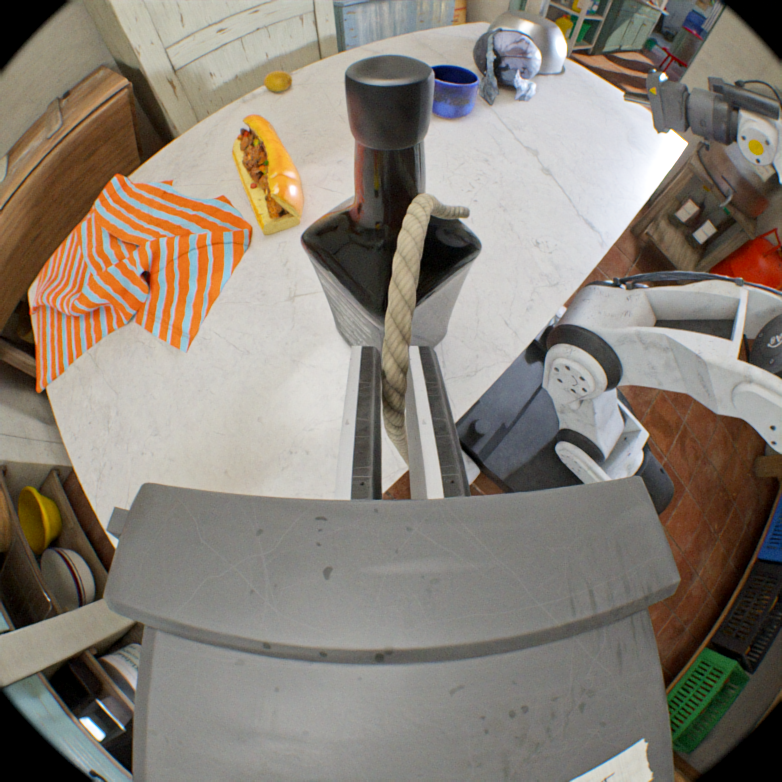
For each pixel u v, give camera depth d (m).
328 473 0.312
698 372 0.288
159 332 0.341
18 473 0.658
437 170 0.402
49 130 0.320
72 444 0.308
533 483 0.824
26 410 0.807
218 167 0.408
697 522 0.934
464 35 0.551
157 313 0.347
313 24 0.594
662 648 0.800
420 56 0.501
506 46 0.371
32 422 0.815
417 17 0.773
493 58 0.367
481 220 0.382
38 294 0.338
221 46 0.495
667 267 1.204
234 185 0.397
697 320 0.340
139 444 0.313
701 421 1.033
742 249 0.861
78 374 0.330
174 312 0.347
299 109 0.442
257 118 0.348
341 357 0.339
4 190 0.306
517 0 0.871
